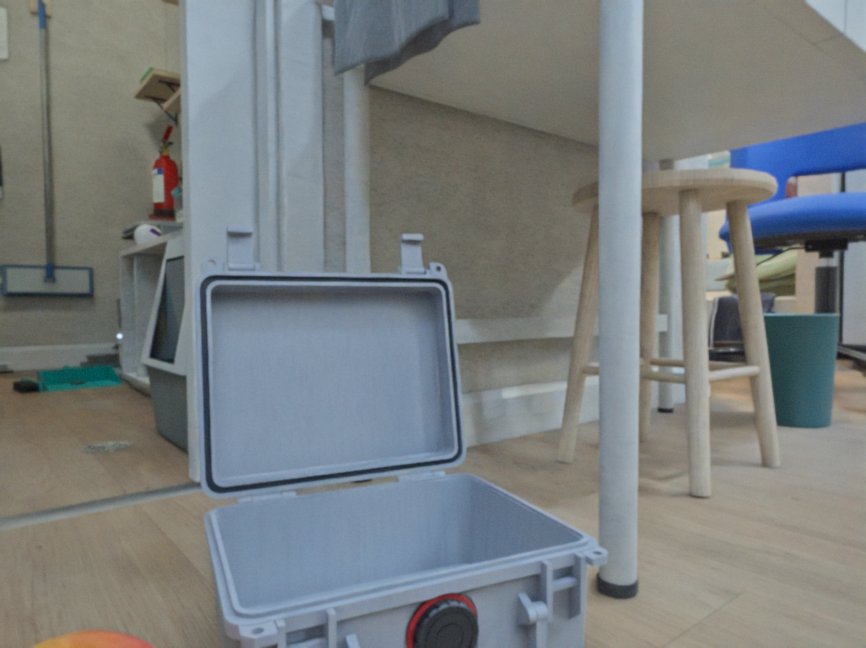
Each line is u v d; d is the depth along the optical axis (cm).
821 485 85.5
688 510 75.4
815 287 180.6
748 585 55.3
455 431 61.0
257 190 89.3
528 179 120.6
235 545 49.8
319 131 89.1
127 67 273.4
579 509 76.1
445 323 62.3
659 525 70.4
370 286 59.9
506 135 116.3
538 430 122.3
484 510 56.0
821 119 111.0
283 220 86.1
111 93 269.6
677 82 92.0
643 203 96.0
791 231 161.8
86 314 265.5
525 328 110.6
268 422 56.0
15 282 245.4
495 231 115.0
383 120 98.1
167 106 215.0
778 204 164.1
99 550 64.1
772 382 127.6
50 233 250.8
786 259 313.8
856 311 229.1
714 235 468.1
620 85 51.3
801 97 99.1
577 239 131.0
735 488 84.3
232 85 86.6
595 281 96.3
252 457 54.9
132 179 275.9
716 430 123.0
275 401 56.5
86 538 67.5
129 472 94.3
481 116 112.0
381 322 62.2
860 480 87.8
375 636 35.4
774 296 243.8
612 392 52.5
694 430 81.0
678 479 88.8
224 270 53.8
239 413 55.0
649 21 72.1
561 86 93.4
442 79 90.2
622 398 52.3
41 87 248.5
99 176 267.4
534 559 39.7
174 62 274.5
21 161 249.2
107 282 270.5
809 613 50.2
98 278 268.1
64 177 259.0
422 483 57.1
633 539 53.1
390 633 35.8
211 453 51.5
